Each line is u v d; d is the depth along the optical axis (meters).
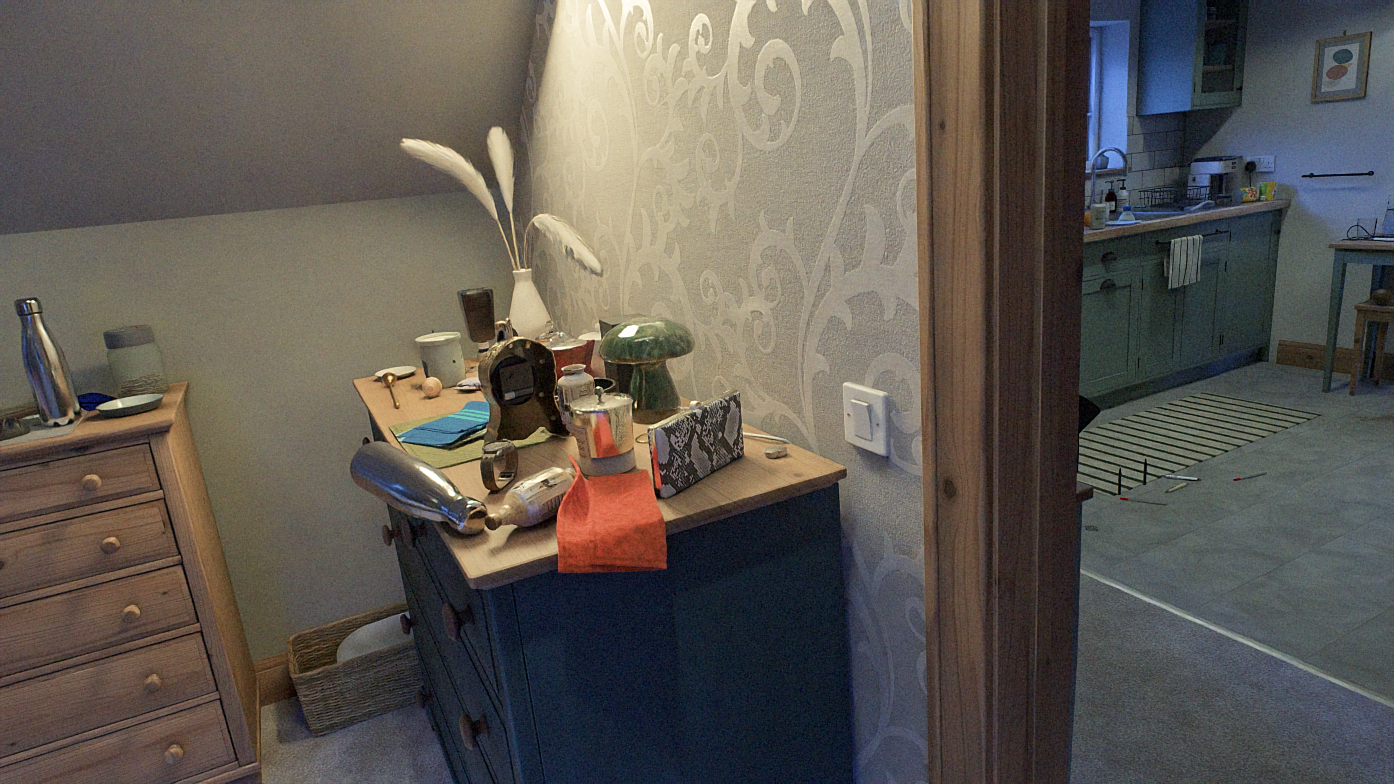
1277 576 2.516
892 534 1.111
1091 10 4.372
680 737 1.113
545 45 1.908
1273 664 2.113
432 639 1.690
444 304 2.380
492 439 1.289
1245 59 4.533
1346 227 4.270
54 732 1.746
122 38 1.608
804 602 1.169
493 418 1.297
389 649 2.204
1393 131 4.015
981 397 0.890
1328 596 2.387
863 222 1.035
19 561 1.661
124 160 1.845
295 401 2.246
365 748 2.121
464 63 1.964
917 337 0.990
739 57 1.207
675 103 1.408
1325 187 4.317
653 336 1.335
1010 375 0.891
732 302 1.372
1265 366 4.655
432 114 2.062
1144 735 1.908
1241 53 4.512
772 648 1.158
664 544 0.993
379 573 2.440
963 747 1.036
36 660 1.707
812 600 1.175
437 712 1.961
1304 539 2.720
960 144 0.845
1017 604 0.970
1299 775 1.749
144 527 1.752
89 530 1.707
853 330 1.097
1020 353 0.892
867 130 0.994
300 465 2.283
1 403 1.951
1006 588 0.955
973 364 0.890
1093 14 4.384
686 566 1.065
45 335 1.685
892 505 1.098
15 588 1.667
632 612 1.040
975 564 0.950
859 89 0.992
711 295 1.432
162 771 1.859
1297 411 3.888
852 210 1.049
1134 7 4.516
